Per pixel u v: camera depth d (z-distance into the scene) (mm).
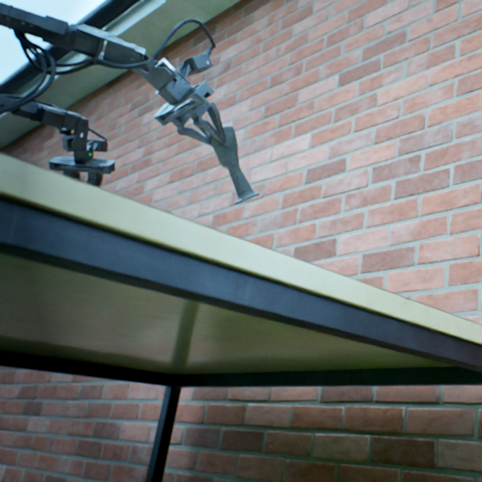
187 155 2820
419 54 2032
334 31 2409
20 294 905
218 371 1846
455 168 1749
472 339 1049
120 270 583
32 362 1711
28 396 2979
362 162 2017
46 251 533
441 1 2052
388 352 1243
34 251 526
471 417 1442
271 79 2580
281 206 2217
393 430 1566
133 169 3143
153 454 1963
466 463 1408
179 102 1086
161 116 1146
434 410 1512
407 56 2063
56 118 1430
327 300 798
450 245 1661
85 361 1805
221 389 2066
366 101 2121
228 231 2379
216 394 2073
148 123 3234
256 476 1816
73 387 2725
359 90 2166
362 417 1644
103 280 785
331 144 2158
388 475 1529
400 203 1840
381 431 1589
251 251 701
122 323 1101
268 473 1790
